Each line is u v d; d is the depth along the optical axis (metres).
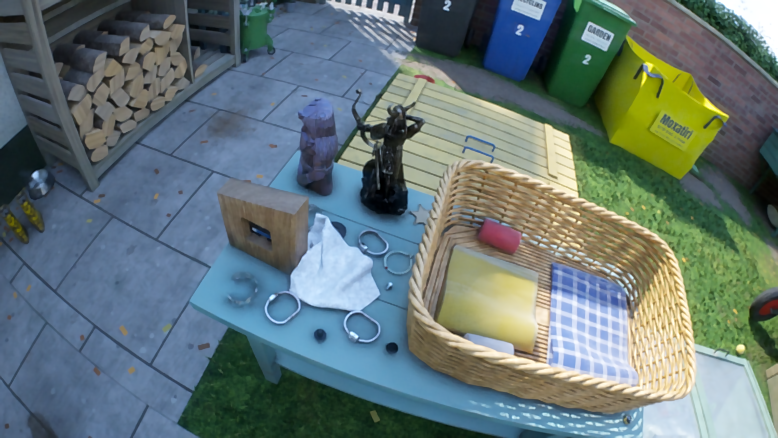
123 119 1.494
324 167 0.738
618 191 2.133
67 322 0.997
